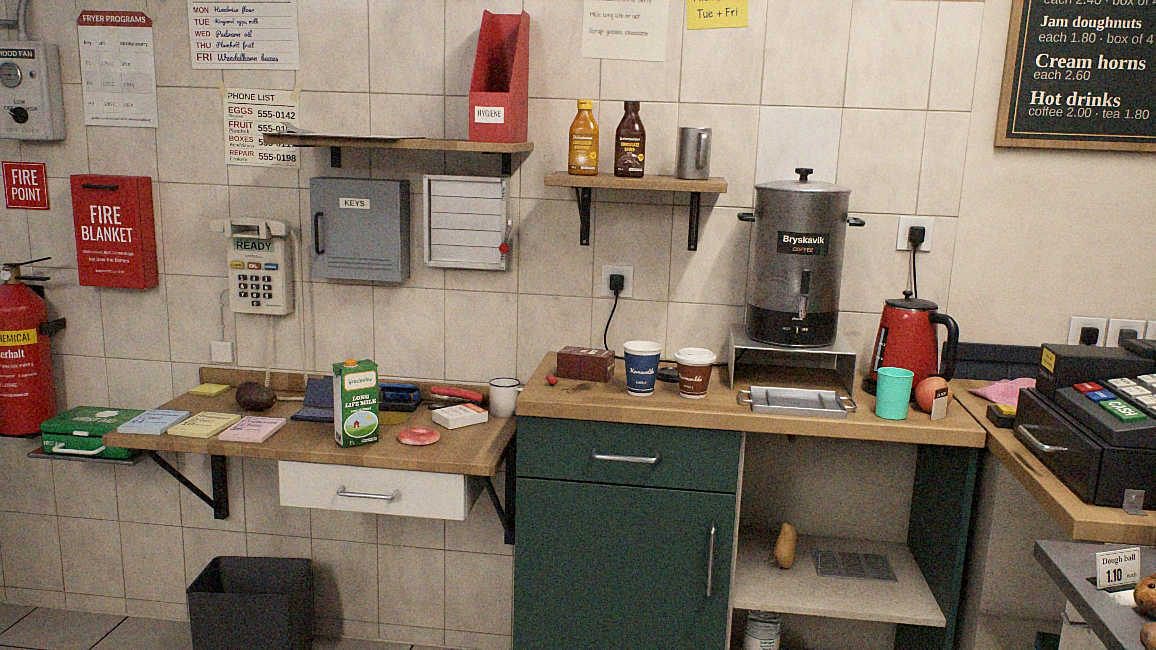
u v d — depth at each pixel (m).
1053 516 1.535
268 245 2.384
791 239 2.040
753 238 2.138
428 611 2.629
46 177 2.487
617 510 2.019
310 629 2.535
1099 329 2.229
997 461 1.908
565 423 1.990
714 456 1.966
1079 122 2.124
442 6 2.262
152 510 2.667
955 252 2.239
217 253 2.472
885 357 2.083
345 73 2.326
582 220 2.248
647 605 2.060
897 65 2.164
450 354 2.454
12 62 2.352
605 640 2.091
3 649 2.558
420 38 2.285
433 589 2.612
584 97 2.267
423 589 2.616
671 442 1.970
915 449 2.336
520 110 2.170
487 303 2.411
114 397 2.603
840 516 2.398
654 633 2.072
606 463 1.999
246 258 2.399
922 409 2.007
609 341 2.393
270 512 2.622
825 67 2.184
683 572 2.032
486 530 2.552
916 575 2.214
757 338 2.134
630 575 2.049
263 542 2.646
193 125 2.404
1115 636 1.185
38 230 2.521
